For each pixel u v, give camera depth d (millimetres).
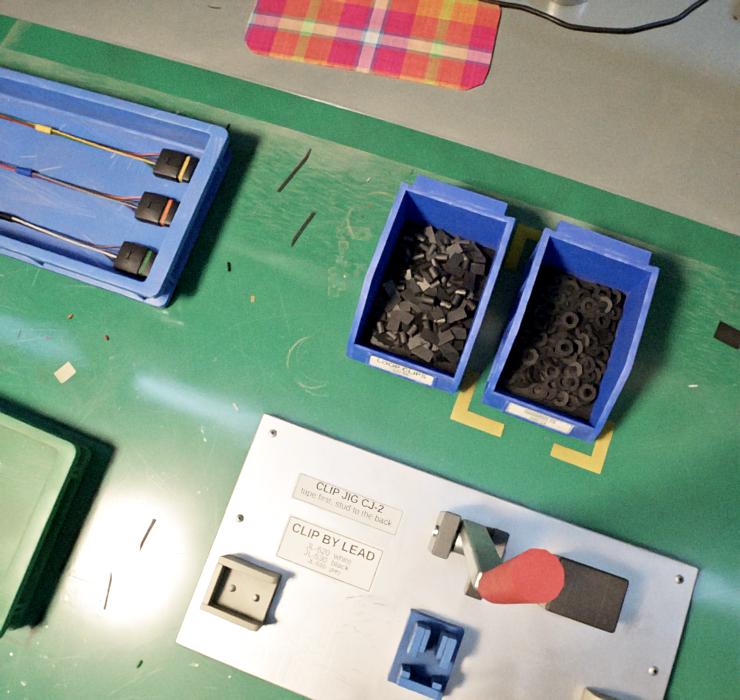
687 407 601
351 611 556
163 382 623
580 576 519
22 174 663
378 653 547
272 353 626
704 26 698
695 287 627
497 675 540
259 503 580
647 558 557
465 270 611
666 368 610
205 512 593
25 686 562
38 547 547
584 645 543
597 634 544
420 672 528
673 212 647
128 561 585
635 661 538
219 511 593
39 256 603
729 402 600
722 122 669
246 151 677
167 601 576
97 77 705
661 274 631
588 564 558
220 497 596
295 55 700
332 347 625
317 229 653
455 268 613
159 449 608
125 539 590
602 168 661
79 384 625
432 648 532
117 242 649
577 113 676
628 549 560
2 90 687
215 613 530
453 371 605
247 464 588
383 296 614
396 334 605
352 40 702
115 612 575
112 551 587
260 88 694
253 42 706
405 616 554
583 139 669
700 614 558
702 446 592
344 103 687
